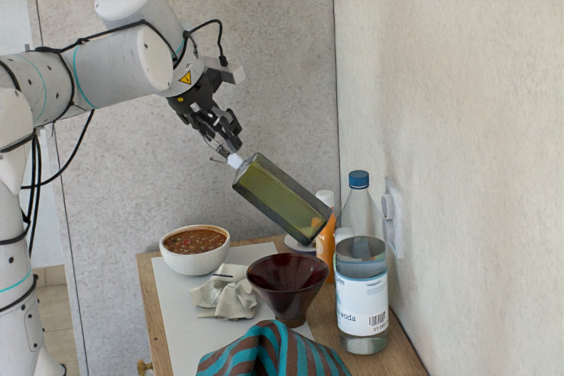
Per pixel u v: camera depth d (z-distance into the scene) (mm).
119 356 2562
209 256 2280
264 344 1934
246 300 2170
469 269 1673
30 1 2235
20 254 1441
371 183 2217
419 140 1850
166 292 2268
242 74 1945
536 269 1408
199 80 1887
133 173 2405
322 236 2233
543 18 1292
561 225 1314
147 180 2417
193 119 1972
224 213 2478
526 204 1415
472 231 1638
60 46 2277
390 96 1995
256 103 2397
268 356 1935
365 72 2154
